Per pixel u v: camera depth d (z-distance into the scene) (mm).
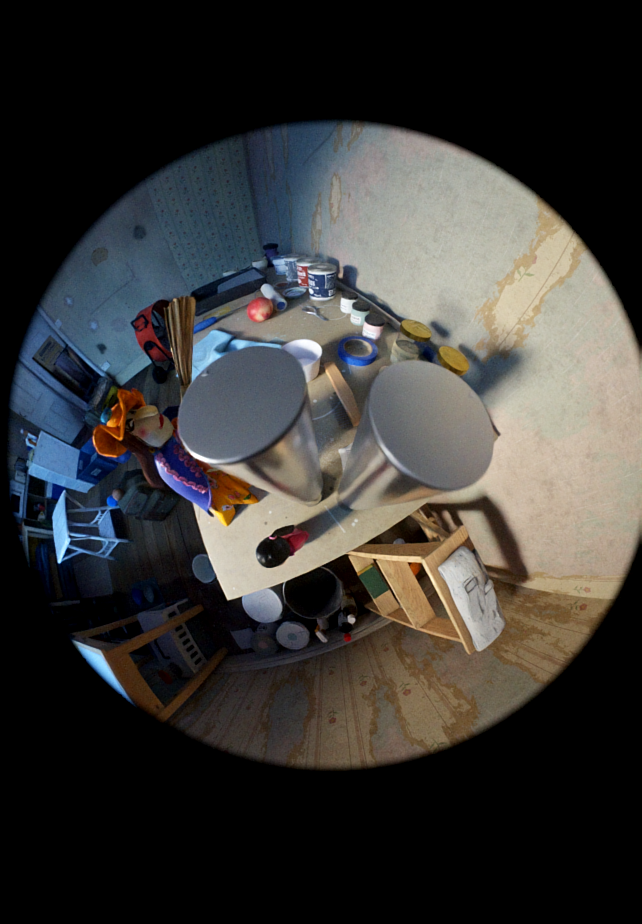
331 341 452
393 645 466
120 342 1129
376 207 262
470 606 245
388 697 218
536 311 153
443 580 316
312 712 209
